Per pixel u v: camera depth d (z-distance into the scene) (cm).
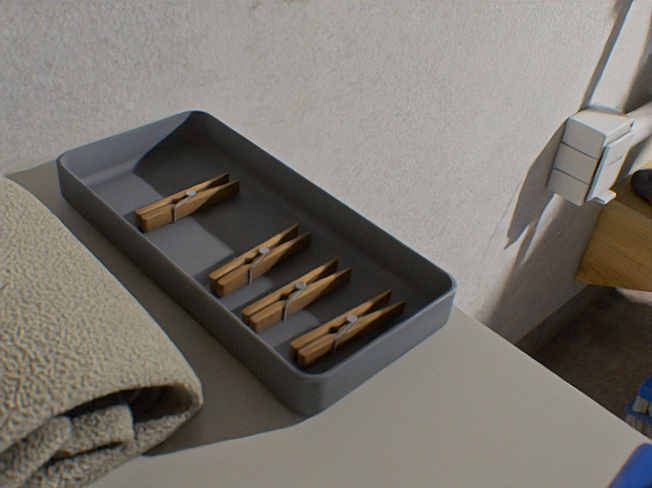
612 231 147.3
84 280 35.9
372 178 83.3
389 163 84.2
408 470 34.3
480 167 100.9
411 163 87.6
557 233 136.8
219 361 38.5
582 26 100.9
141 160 51.3
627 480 31.3
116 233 43.2
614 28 108.6
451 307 40.8
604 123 111.8
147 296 41.8
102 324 32.4
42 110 50.2
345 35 67.9
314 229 47.3
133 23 51.7
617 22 108.2
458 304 120.4
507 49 89.9
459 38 81.3
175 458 33.7
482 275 121.4
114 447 31.4
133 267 43.6
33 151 51.3
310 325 40.6
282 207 48.9
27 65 47.8
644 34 117.7
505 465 35.0
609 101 121.8
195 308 39.3
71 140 53.0
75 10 48.2
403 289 43.4
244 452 34.3
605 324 179.0
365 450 34.9
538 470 34.9
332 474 33.8
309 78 67.5
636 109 126.4
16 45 46.7
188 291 39.2
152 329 34.4
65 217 46.7
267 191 50.0
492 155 101.6
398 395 37.7
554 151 116.2
